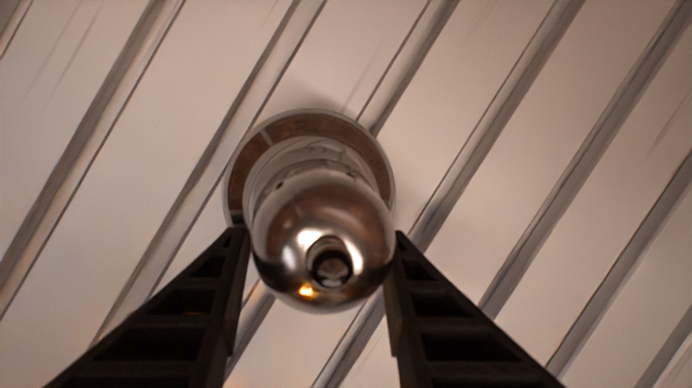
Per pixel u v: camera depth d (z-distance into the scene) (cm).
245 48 18.5
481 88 19.7
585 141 21.8
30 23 17.5
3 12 17.9
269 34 18.5
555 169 20.6
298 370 20.6
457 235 20.5
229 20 18.3
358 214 8.4
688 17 20.4
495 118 21.2
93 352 7.9
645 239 21.9
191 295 9.6
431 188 20.1
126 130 18.4
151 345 8.8
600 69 20.1
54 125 18.1
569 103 20.2
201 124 18.7
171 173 18.8
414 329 8.7
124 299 20.6
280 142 14.0
